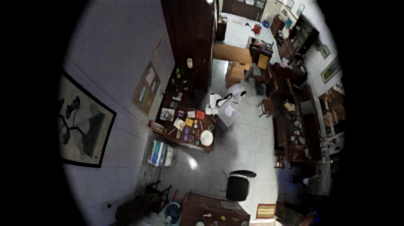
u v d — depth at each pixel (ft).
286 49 10.053
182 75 7.205
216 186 6.728
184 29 4.987
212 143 5.485
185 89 6.632
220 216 3.996
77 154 1.362
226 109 6.090
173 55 6.789
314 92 6.550
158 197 4.553
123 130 3.228
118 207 2.703
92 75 1.713
